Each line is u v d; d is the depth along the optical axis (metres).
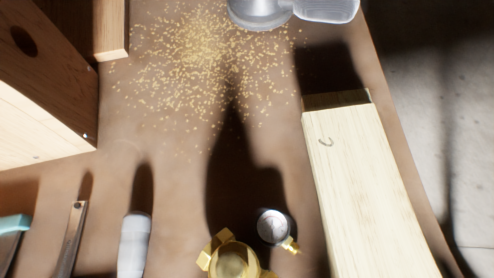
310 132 0.357
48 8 0.562
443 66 1.503
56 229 0.392
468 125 1.353
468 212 1.195
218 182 0.400
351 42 0.485
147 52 0.518
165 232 0.377
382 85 0.443
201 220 0.379
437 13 1.656
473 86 1.437
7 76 0.304
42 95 0.346
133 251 0.342
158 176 0.412
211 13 0.547
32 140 0.388
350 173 0.330
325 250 0.350
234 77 0.476
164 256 0.364
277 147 0.414
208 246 0.312
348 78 0.454
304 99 0.401
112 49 0.503
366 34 0.489
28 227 0.393
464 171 1.265
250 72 0.478
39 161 0.437
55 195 0.414
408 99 1.439
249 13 0.491
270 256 0.352
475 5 1.647
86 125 0.426
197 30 0.531
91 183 0.417
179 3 0.567
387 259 0.289
